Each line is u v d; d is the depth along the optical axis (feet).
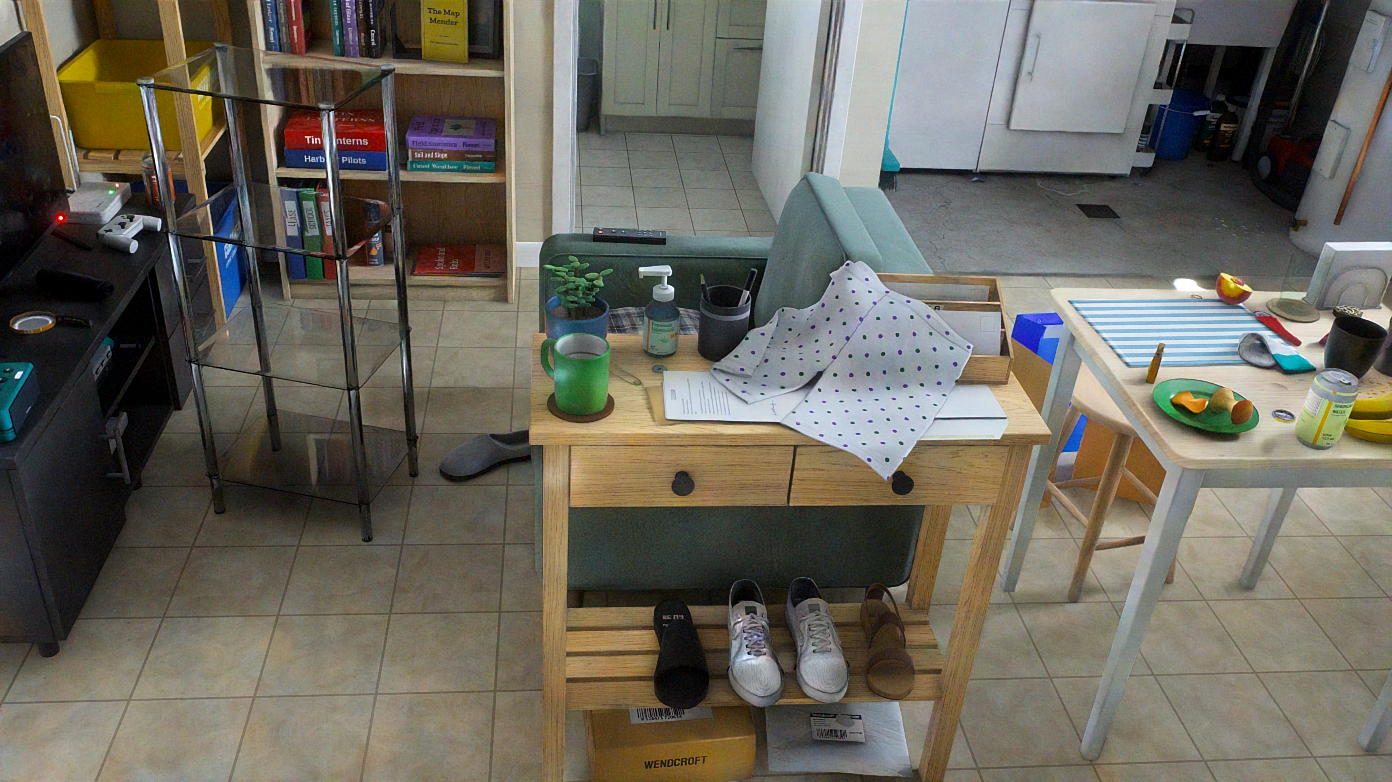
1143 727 7.741
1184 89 17.742
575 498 5.755
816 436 5.630
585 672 6.816
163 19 9.699
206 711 7.321
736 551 7.676
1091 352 7.073
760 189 15.312
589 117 16.849
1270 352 7.024
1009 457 5.957
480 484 9.520
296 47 10.917
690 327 8.412
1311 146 16.467
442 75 11.764
